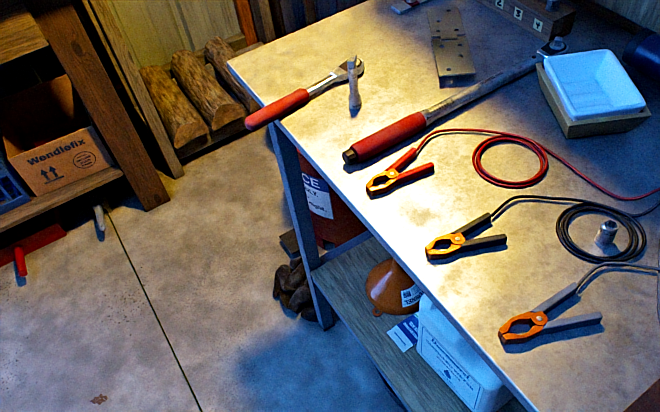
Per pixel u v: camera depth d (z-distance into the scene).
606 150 0.677
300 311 1.546
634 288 0.561
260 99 0.804
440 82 0.786
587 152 0.678
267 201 1.819
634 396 0.496
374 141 0.692
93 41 1.930
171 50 2.085
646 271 0.571
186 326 1.563
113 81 2.064
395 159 0.703
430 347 1.034
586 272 0.577
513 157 0.685
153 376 1.480
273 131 0.946
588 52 0.717
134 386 1.467
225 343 1.518
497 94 0.759
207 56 2.086
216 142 2.019
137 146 1.656
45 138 1.773
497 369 0.528
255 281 1.632
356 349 1.469
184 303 1.610
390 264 1.177
